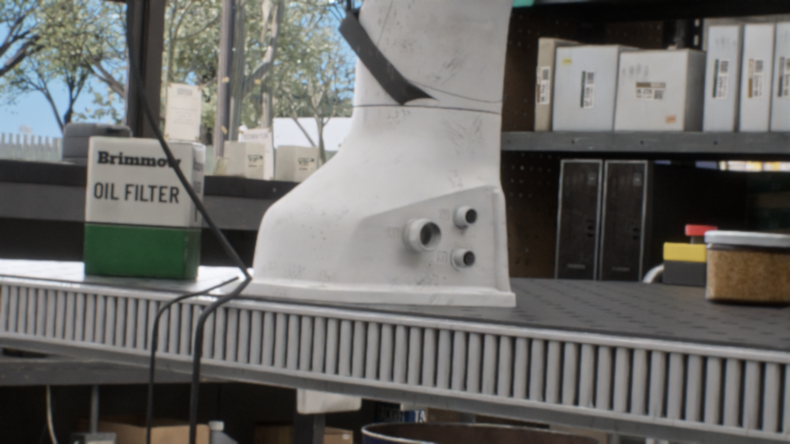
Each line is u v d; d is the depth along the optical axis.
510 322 1.208
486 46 1.464
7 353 5.152
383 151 1.443
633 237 3.391
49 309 1.503
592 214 3.454
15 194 4.923
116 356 1.508
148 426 1.348
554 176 3.808
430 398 1.269
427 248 1.409
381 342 1.250
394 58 1.455
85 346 1.467
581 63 3.506
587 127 3.490
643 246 3.373
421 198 1.420
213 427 5.547
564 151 3.817
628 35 3.946
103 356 1.519
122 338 1.439
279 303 1.360
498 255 1.456
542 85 3.561
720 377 1.063
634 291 2.148
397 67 1.454
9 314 1.547
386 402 6.196
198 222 1.739
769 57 3.222
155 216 1.676
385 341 1.243
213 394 6.272
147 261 1.676
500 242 1.456
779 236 1.788
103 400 5.980
